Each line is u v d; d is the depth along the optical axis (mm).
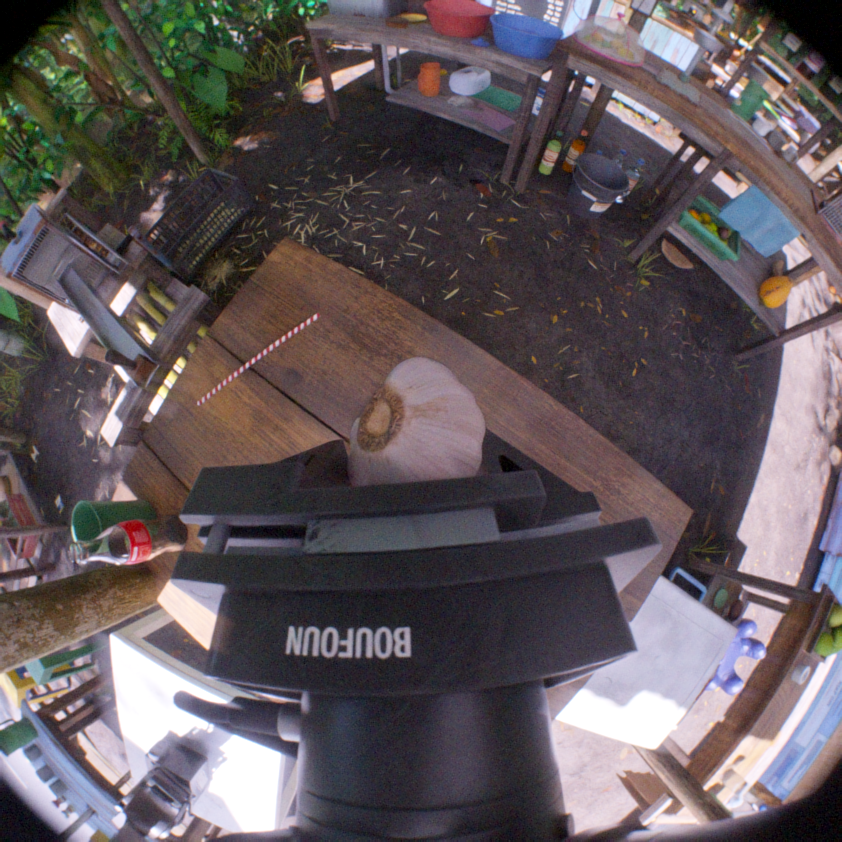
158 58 1019
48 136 1062
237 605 54
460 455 98
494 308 1367
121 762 969
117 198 1485
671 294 1382
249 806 309
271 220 1458
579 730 1082
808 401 1292
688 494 1240
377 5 795
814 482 1215
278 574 55
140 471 388
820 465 1229
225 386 403
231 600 54
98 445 1304
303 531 74
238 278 1410
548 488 97
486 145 1524
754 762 379
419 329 410
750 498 1224
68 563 1207
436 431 97
